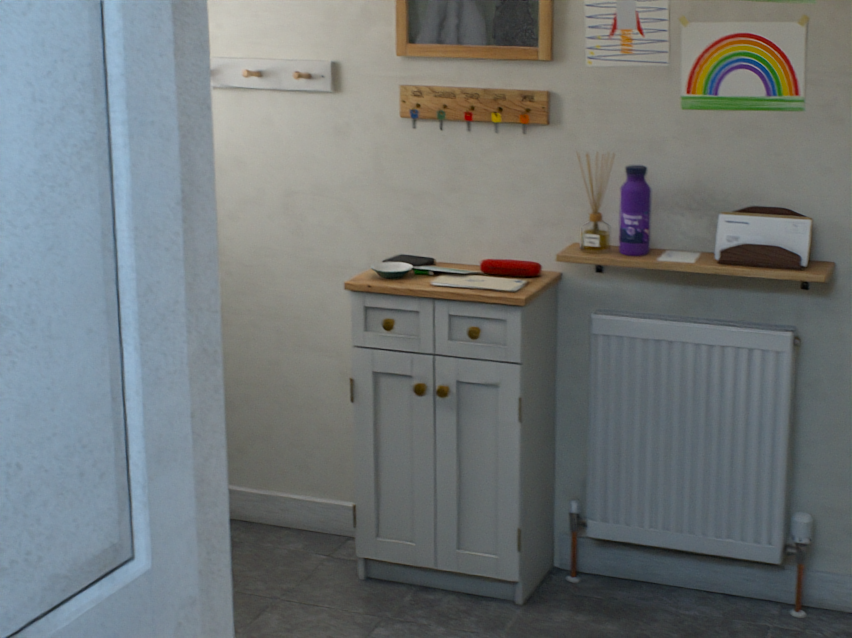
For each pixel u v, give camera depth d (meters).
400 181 4.302
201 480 2.107
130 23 1.804
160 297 1.914
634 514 4.168
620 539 4.198
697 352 4.006
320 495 4.630
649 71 3.980
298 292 4.499
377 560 4.315
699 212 4.017
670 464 4.101
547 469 4.265
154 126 1.868
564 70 4.060
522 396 4.017
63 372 1.760
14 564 1.714
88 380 1.804
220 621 2.217
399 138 4.273
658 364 4.052
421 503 4.179
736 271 3.863
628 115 4.026
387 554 4.255
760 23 3.850
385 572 4.315
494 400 4.040
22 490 1.714
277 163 4.427
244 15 4.358
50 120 1.697
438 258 4.314
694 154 3.987
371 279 4.121
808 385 4.017
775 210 3.909
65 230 1.739
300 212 4.437
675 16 3.924
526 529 4.140
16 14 1.630
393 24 4.203
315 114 4.349
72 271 1.757
